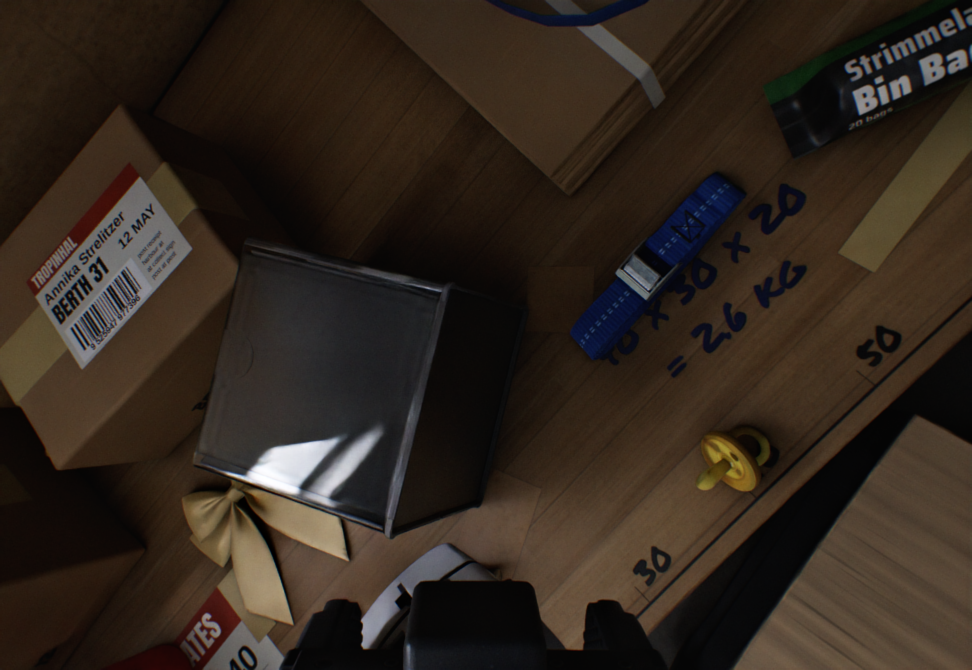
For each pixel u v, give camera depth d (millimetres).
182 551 699
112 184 607
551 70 537
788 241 525
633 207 566
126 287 596
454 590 205
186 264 577
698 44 544
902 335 498
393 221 640
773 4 539
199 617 687
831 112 483
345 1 670
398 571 619
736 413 531
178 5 688
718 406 535
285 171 683
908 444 512
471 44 561
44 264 628
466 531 599
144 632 709
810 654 526
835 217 516
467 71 561
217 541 676
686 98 557
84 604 692
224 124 711
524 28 546
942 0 460
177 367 599
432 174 629
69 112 688
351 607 266
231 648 672
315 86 676
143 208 594
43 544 646
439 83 631
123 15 661
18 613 628
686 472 541
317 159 671
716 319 539
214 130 715
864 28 517
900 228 502
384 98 650
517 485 585
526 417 586
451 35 567
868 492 518
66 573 641
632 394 558
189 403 653
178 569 699
